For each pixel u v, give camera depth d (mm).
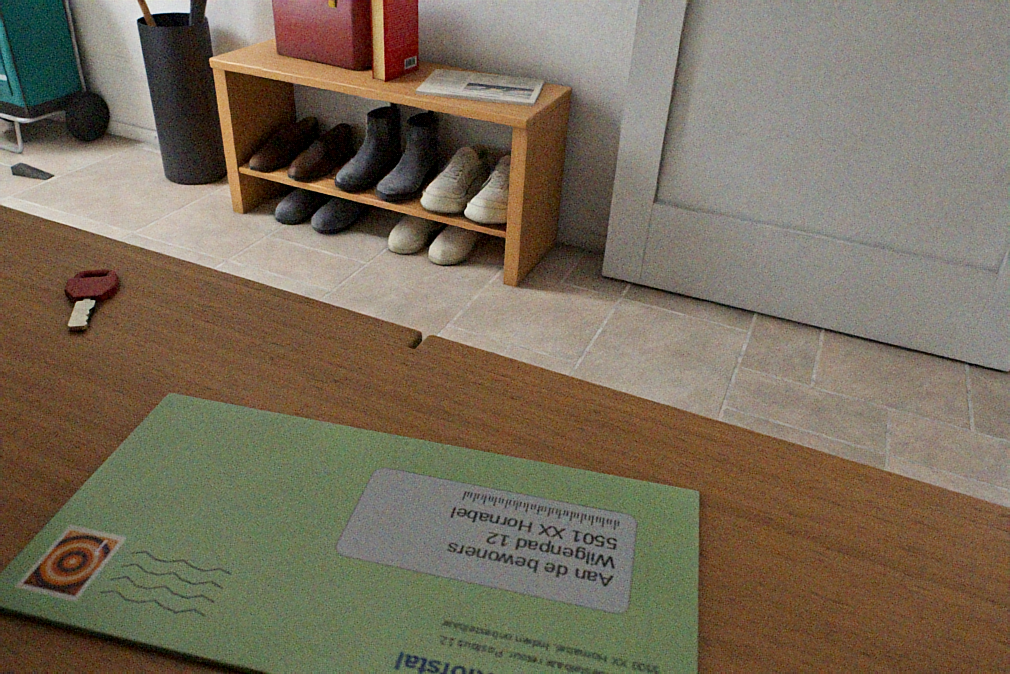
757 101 1775
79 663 231
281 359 362
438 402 342
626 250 2067
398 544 271
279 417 324
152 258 437
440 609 250
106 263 427
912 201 1754
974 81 1596
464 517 283
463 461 307
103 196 2406
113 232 2213
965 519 299
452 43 2147
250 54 2156
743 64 1748
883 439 1628
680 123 1865
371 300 1980
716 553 279
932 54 1601
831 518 296
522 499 292
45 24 2527
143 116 2754
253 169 2234
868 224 1815
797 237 1879
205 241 2196
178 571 257
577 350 1842
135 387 340
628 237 2046
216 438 311
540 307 1994
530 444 322
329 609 248
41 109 2597
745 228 1917
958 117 1639
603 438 328
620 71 1997
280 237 2239
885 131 1705
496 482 299
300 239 2235
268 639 238
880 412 1703
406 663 234
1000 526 299
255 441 311
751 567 274
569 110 2076
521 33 2054
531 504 290
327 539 271
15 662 230
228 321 386
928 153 1694
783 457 326
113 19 2598
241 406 328
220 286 416
